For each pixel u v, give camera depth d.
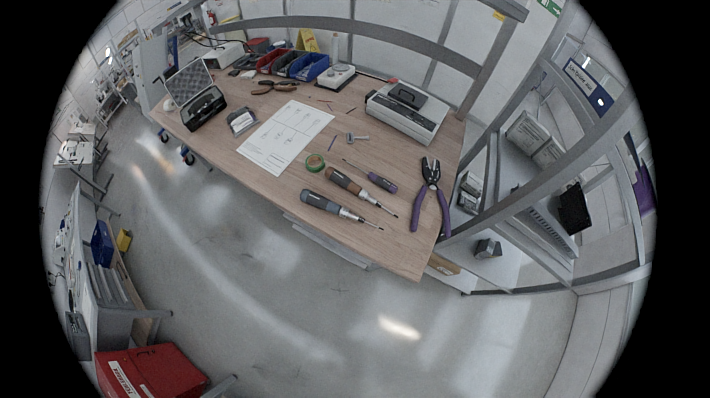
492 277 0.760
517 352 0.984
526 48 0.797
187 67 0.478
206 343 0.987
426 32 1.338
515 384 0.826
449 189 0.545
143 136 1.771
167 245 1.243
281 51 0.755
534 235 0.425
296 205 0.505
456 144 0.618
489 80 1.398
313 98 0.668
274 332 1.098
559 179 0.204
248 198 1.449
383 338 1.120
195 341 0.974
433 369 1.014
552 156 0.455
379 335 1.128
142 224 1.281
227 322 1.084
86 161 0.826
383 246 0.475
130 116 2.087
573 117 1.851
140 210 1.335
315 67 0.675
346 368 1.028
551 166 0.222
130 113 2.144
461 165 0.887
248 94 0.685
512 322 1.114
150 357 0.532
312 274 1.269
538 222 0.439
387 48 1.745
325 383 0.972
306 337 1.103
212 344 0.994
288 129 0.602
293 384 0.950
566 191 0.445
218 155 0.560
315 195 0.480
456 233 0.593
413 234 0.489
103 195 1.343
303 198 0.480
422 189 0.520
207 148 0.571
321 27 0.581
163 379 0.467
